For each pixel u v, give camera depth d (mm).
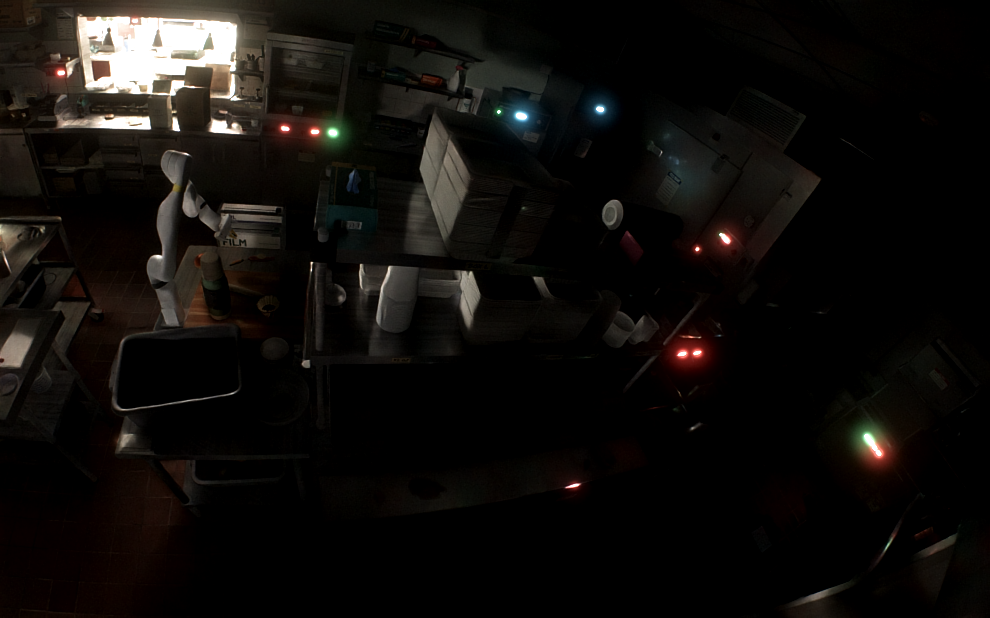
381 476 1316
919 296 3004
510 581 1980
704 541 2519
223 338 1372
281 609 1494
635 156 3892
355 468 1277
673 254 1300
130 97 2672
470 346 1303
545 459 1595
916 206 2987
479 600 1853
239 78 3010
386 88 3577
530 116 3703
